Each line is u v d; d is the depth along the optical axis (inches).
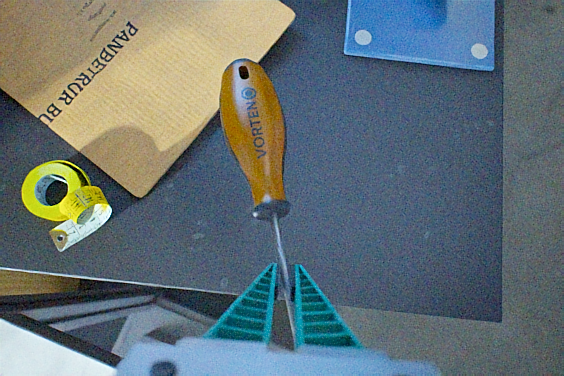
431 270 15.43
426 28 17.02
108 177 15.63
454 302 15.23
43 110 15.83
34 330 17.68
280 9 16.54
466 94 16.86
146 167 15.55
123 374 4.04
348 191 15.89
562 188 54.17
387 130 16.43
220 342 5.22
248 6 16.64
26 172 15.54
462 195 16.03
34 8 16.60
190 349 4.55
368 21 16.98
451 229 15.76
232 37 16.43
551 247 52.59
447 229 15.75
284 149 9.75
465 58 16.82
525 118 55.88
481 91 16.91
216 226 15.43
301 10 17.30
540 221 53.19
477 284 15.39
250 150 9.42
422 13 17.14
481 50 16.91
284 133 9.84
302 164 16.02
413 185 16.03
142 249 15.16
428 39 16.92
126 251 15.13
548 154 55.01
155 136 15.79
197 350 4.54
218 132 16.14
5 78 16.01
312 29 17.15
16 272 36.65
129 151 15.64
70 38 16.43
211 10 16.67
